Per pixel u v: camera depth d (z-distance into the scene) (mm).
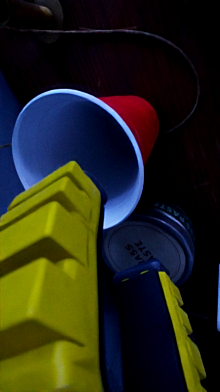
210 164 208
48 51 218
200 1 161
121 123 107
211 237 241
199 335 285
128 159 216
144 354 76
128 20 183
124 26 185
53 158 167
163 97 198
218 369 331
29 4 175
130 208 129
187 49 177
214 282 265
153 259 98
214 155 203
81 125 187
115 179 188
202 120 195
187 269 220
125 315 89
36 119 137
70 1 192
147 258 234
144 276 95
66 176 62
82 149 195
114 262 255
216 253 247
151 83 197
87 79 216
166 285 92
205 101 188
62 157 175
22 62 233
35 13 179
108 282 347
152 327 81
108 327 328
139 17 179
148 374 71
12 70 241
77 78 219
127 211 132
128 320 87
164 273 97
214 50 171
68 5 194
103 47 198
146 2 173
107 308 334
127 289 95
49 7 196
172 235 210
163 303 84
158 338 77
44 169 161
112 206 153
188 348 78
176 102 196
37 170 157
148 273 94
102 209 74
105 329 322
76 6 192
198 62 178
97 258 55
